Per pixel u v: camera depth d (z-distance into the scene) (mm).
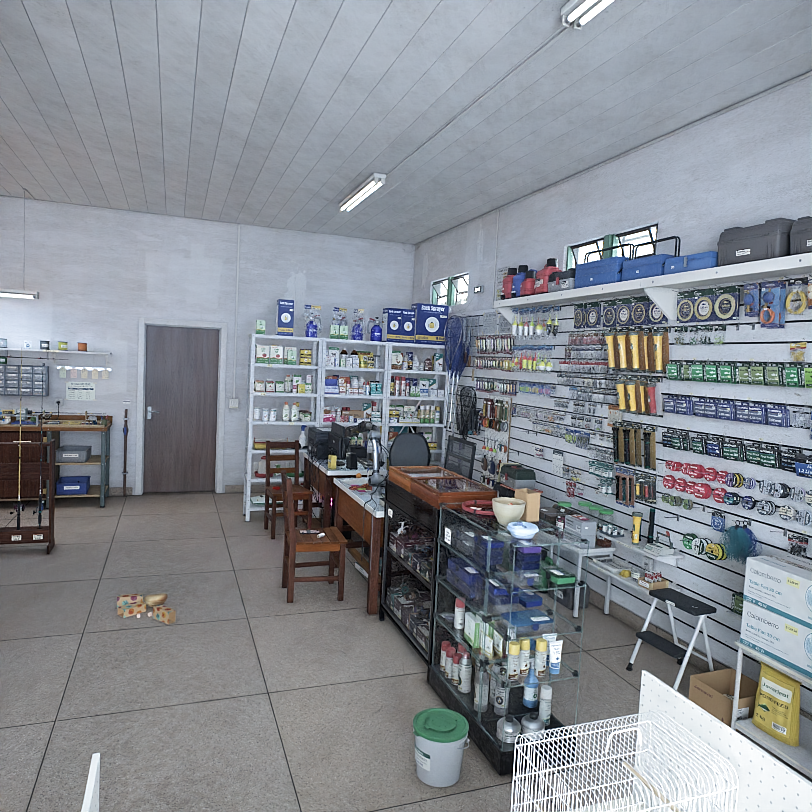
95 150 5232
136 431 7685
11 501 7128
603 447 4789
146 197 6766
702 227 3959
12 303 7130
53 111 4404
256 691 3366
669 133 4228
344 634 4116
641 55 3223
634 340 4239
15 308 7144
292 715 3158
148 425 7827
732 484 3603
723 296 3712
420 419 7399
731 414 3624
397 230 7823
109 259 7430
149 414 7816
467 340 6840
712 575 3801
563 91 3685
